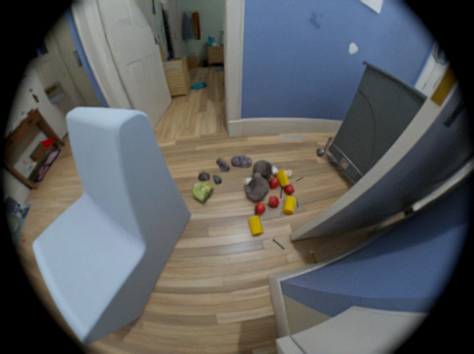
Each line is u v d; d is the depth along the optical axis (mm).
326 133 1449
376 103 557
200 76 2730
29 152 750
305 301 269
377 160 666
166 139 1298
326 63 830
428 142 130
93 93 1800
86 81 1555
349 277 219
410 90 342
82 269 302
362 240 713
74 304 186
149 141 381
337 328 90
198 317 483
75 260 313
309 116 1260
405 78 812
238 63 807
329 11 500
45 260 227
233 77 885
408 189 294
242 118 1203
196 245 728
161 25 1409
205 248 721
